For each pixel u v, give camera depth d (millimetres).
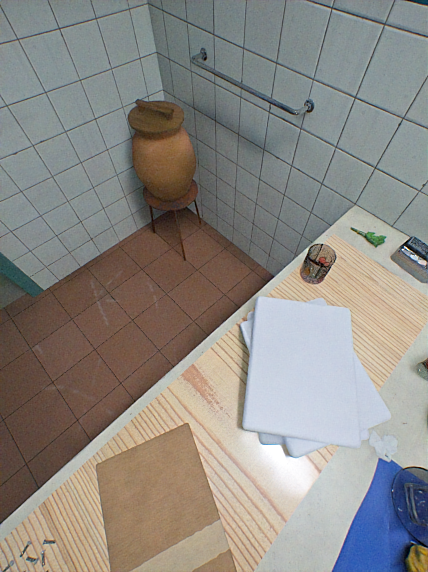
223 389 680
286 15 796
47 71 1043
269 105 1008
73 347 1498
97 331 1545
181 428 633
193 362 713
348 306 795
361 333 755
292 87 906
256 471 596
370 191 931
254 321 702
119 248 1833
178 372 700
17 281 1500
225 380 690
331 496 577
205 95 1207
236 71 1021
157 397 669
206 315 1599
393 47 673
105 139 1350
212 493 576
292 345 668
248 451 614
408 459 611
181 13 1046
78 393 1381
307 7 749
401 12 632
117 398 1372
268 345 667
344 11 700
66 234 1535
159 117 1165
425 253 860
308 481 588
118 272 1740
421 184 806
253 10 852
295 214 1261
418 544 544
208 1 941
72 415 1332
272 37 858
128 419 645
